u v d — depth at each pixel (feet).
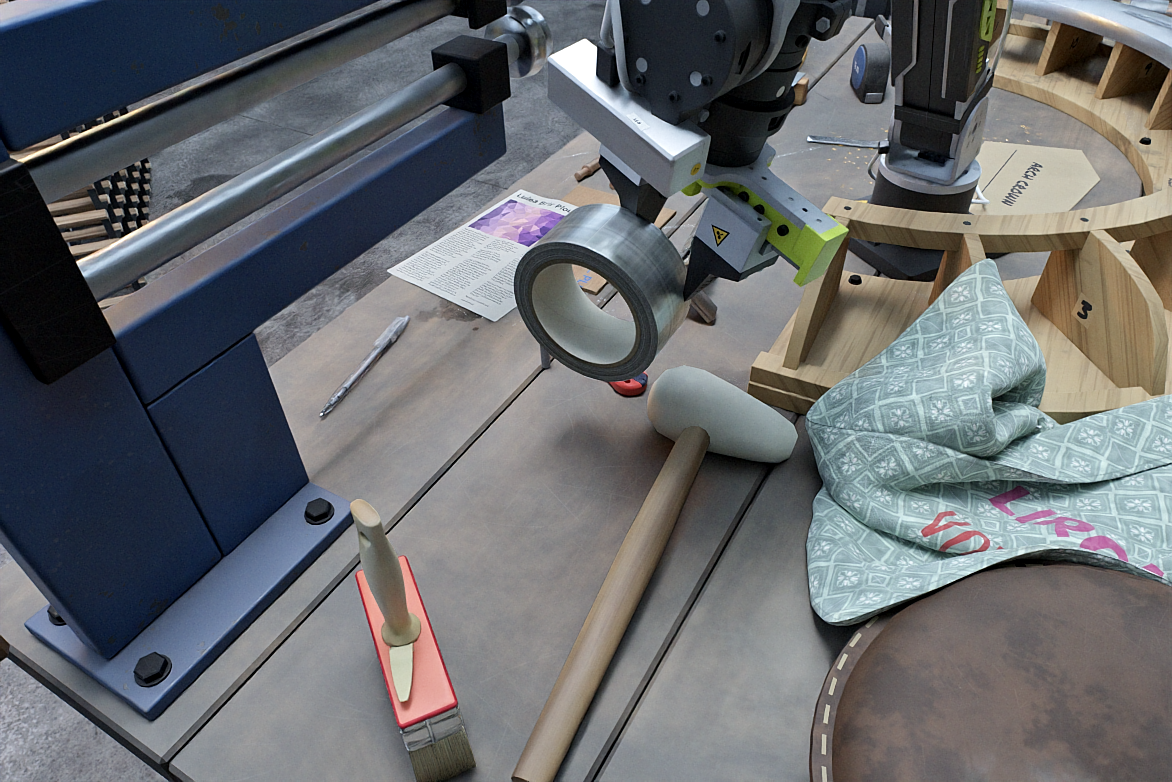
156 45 1.285
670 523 1.783
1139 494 1.808
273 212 1.691
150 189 9.095
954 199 2.532
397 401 2.229
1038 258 2.691
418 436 2.126
